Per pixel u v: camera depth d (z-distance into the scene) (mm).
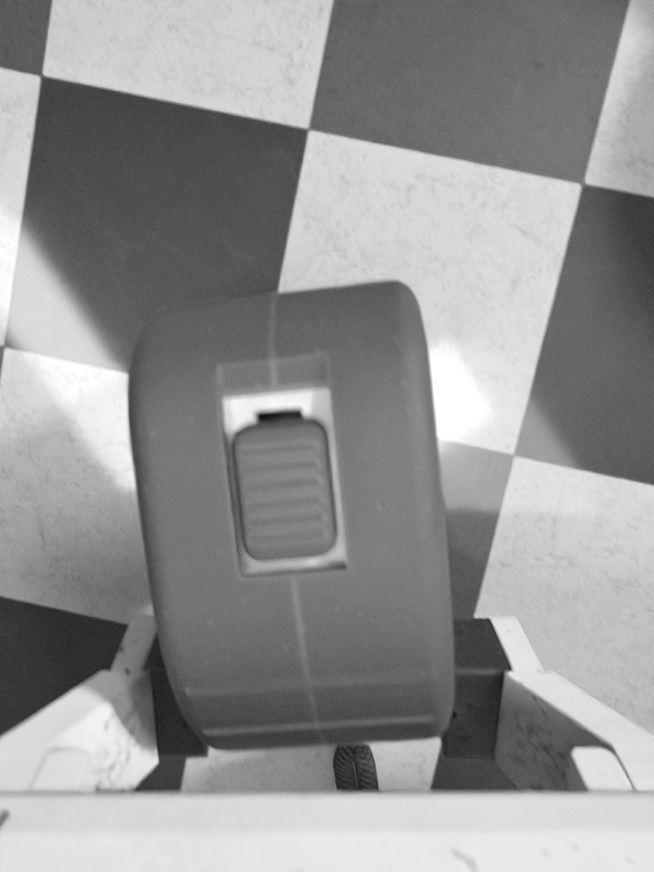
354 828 68
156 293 138
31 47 134
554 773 99
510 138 130
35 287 140
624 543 139
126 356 140
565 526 139
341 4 129
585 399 136
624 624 141
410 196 133
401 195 133
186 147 134
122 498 145
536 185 131
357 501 75
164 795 73
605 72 128
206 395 76
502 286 134
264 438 74
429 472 75
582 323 134
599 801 72
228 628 79
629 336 134
